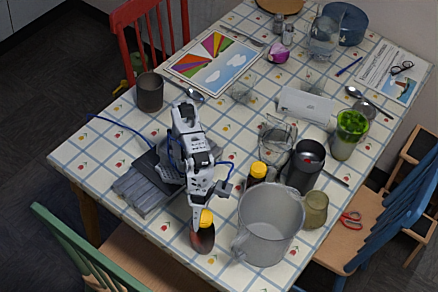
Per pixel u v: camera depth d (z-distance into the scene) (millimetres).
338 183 1485
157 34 2597
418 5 1784
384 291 2098
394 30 1915
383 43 1913
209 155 1163
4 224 2143
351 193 1466
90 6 2999
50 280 2007
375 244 1445
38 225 2159
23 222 2160
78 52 2857
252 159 1514
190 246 1320
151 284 1551
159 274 1575
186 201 1405
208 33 1849
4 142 2419
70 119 2544
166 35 2563
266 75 1743
